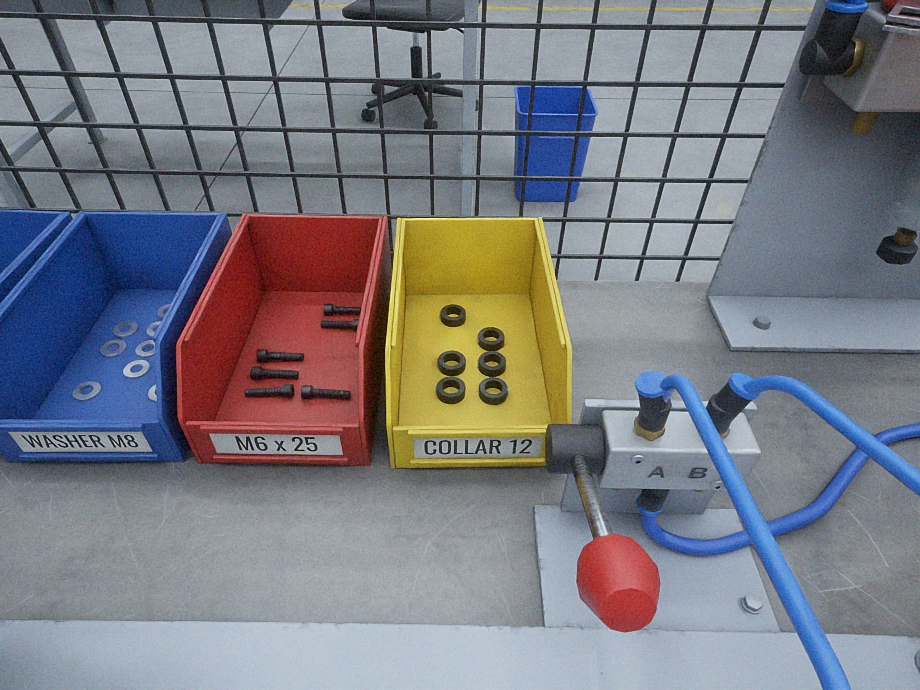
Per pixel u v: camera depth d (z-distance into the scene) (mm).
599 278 1945
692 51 3524
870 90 331
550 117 2050
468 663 283
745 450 267
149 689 274
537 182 2226
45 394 404
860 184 425
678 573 322
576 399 416
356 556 332
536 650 287
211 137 2656
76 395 403
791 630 306
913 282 482
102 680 277
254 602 313
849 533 345
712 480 280
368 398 364
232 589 318
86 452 368
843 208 438
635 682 278
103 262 469
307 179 2396
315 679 278
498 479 368
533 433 348
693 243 2095
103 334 449
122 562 328
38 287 397
